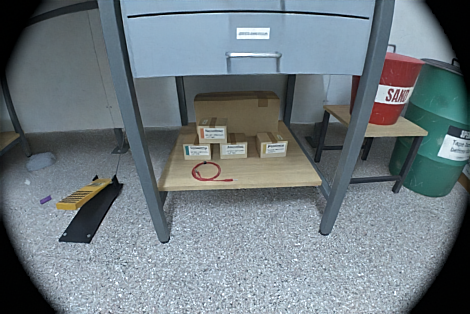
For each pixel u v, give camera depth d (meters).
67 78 1.114
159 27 0.419
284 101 1.246
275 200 0.943
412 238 0.723
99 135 1.563
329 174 1.105
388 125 0.834
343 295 0.572
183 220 0.847
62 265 0.644
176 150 0.969
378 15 0.419
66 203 0.706
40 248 0.690
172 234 0.787
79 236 0.746
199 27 0.424
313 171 0.813
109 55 0.435
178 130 1.619
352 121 0.562
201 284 0.621
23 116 1.204
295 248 0.728
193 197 0.965
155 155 1.296
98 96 1.179
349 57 0.463
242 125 1.052
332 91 1.225
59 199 0.938
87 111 1.220
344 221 0.825
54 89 1.139
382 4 0.400
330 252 0.706
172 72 0.467
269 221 0.839
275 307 0.557
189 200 0.948
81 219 0.822
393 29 1.050
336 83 1.201
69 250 0.701
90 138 1.521
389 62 0.695
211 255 0.710
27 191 0.976
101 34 1.017
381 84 0.750
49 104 1.181
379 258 0.668
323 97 1.242
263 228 0.809
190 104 1.231
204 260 0.693
